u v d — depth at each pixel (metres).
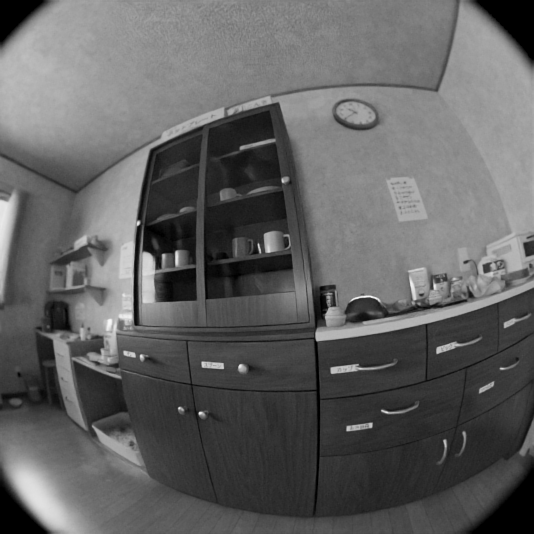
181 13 0.492
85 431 0.827
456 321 0.403
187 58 0.833
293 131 1.127
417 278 0.773
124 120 1.202
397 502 0.288
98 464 0.556
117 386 1.169
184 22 0.561
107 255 1.413
